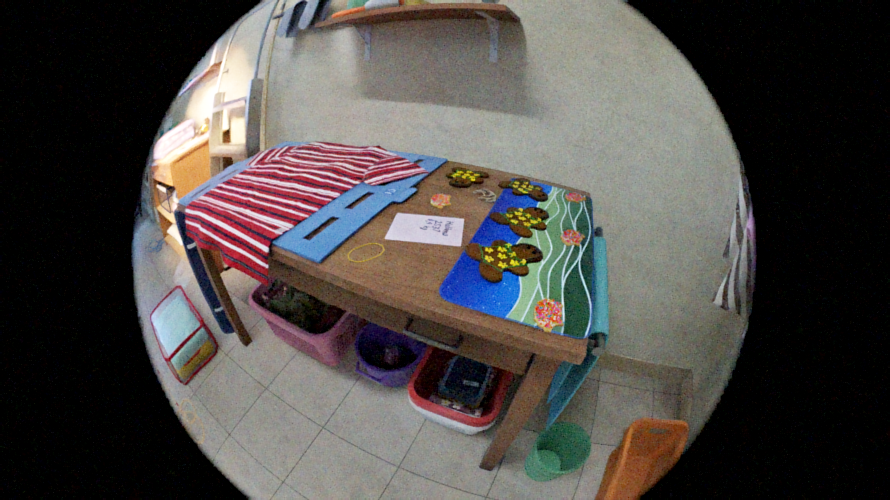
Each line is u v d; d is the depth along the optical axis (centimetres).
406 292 47.0
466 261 53.7
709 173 61.7
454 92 84.2
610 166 77.6
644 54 53.9
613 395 104.4
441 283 49.1
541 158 85.3
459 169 87.8
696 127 57.1
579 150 79.3
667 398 97.6
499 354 49.5
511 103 79.9
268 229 57.3
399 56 83.1
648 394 101.8
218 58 106.0
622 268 91.9
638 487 62.6
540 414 100.6
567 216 69.5
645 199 77.4
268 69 94.6
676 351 97.1
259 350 115.0
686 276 81.7
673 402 94.8
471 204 71.5
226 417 83.8
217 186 78.2
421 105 90.3
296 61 95.4
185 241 87.6
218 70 107.8
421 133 95.7
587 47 61.5
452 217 66.1
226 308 101.1
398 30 77.8
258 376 104.2
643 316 96.9
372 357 119.2
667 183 71.5
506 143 87.1
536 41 66.6
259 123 109.5
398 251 55.4
